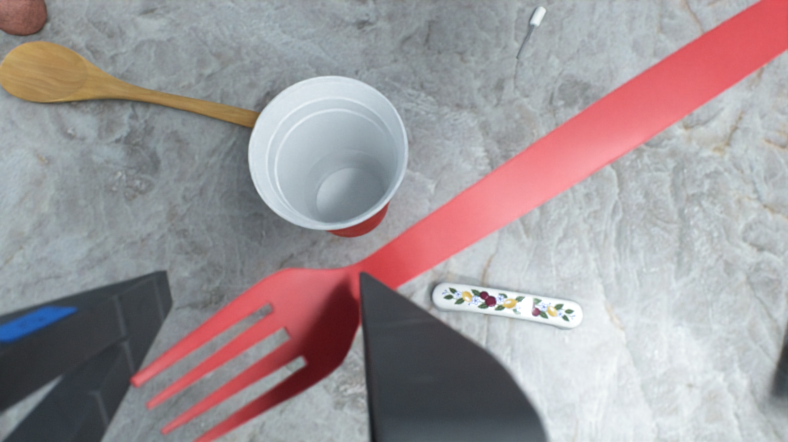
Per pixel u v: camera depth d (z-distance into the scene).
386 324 0.105
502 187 0.151
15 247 0.413
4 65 0.431
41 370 0.101
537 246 0.394
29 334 0.100
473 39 0.426
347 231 0.353
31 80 0.433
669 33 0.418
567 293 0.387
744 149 0.399
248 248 0.404
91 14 0.446
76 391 0.118
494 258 0.394
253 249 0.404
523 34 0.424
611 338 0.379
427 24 0.430
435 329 0.101
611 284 0.386
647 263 0.388
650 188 0.397
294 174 0.360
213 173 0.416
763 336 0.375
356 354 0.386
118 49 0.439
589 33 0.422
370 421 0.113
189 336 0.131
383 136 0.331
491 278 0.391
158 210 0.413
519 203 0.150
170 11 0.443
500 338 0.383
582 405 0.372
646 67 0.414
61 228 0.414
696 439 0.365
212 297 0.399
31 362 0.098
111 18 0.445
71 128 0.429
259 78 0.429
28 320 0.105
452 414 0.072
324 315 0.148
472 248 0.396
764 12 0.158
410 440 0.069
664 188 0.397
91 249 0.410
